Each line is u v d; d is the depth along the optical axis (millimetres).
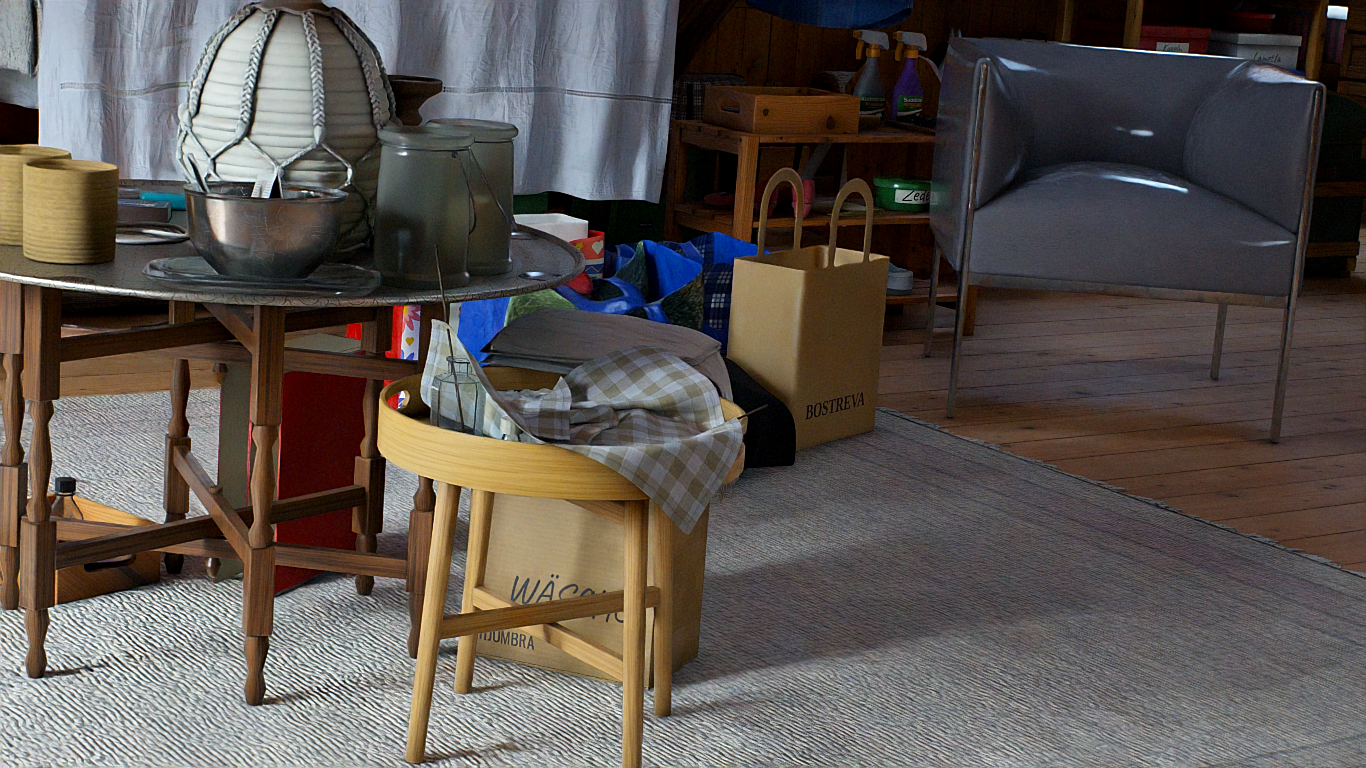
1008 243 4831
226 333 3137
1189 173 5203
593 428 2771
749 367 4513
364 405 3376
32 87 4786
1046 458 4627
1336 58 8784
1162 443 4833
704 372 2996
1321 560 4021
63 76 4345
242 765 2767
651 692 3118
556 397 2951
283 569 3405
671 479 2676
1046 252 4832
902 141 5619
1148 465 4633
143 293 2672
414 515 3134
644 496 2674
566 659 3160
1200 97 5320
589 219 6451
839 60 8824
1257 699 3272
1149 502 4312
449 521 2765
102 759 2753
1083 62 5340
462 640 3040
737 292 4506
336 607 3370
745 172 5382
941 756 2965
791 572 3709
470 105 4838
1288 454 4820
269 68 2911
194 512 3792
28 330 2910
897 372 5347
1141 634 3527
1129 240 4827
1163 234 4827
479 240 3028
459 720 2964
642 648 2761
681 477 2686
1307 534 4200
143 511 3777
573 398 2982
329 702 2993
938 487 4311
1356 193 7232
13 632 3164
